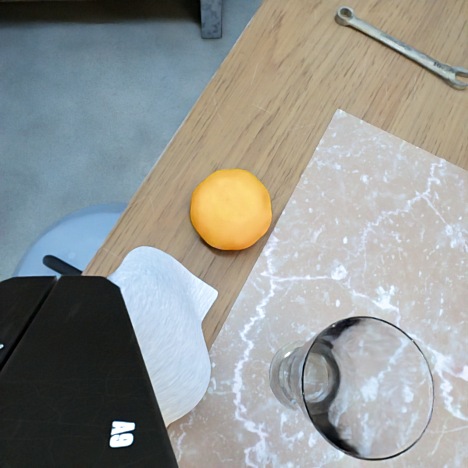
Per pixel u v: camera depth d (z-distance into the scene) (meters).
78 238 0.609
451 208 0.339
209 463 0.273
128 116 1.185
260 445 0.278
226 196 0.276
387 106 0.366
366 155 0.349
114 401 0.065
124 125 1.176
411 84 0.375
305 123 0.356
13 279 0.096
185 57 1.258
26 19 1.264
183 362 0.180
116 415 0.063
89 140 1.155
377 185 0.341
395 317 0.309
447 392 0.295
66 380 0.069
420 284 0.318
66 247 0.601
